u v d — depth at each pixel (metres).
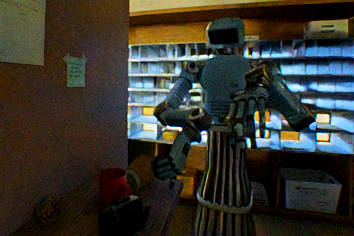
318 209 1.798
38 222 0.516
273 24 2.255
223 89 1.070
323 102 1.954
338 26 1.764
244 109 0.488
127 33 1.141
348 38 1.719
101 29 0.884
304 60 1.838
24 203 0.513
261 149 1.925
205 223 1.054
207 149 1.109
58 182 0.636
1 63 0.461
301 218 1.831
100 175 0.603
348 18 2.027
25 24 0.518
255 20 2.314
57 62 0.638
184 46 2.374
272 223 1.789
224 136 1.057
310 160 2.116
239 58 1.050
